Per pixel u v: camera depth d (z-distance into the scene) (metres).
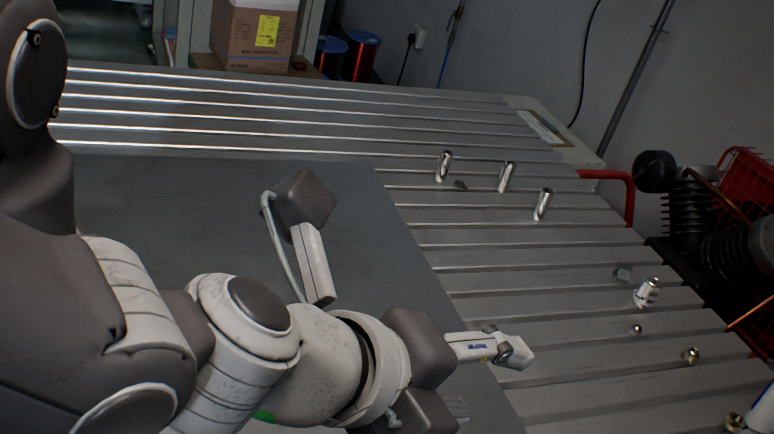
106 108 0.786
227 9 1.917
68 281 0.150
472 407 0.509
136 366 0.154
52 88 0.261
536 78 2.207
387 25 3.298
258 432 0.445
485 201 0.816
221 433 0.204
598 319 0.672
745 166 1.412
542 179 0.904
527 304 0.665
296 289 0.269
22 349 0.135
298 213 0.296
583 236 0.803
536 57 2.206
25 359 0.136
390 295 0.596
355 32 3.180
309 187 0.302
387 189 0.794
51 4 0.258
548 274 0.717
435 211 0.769
